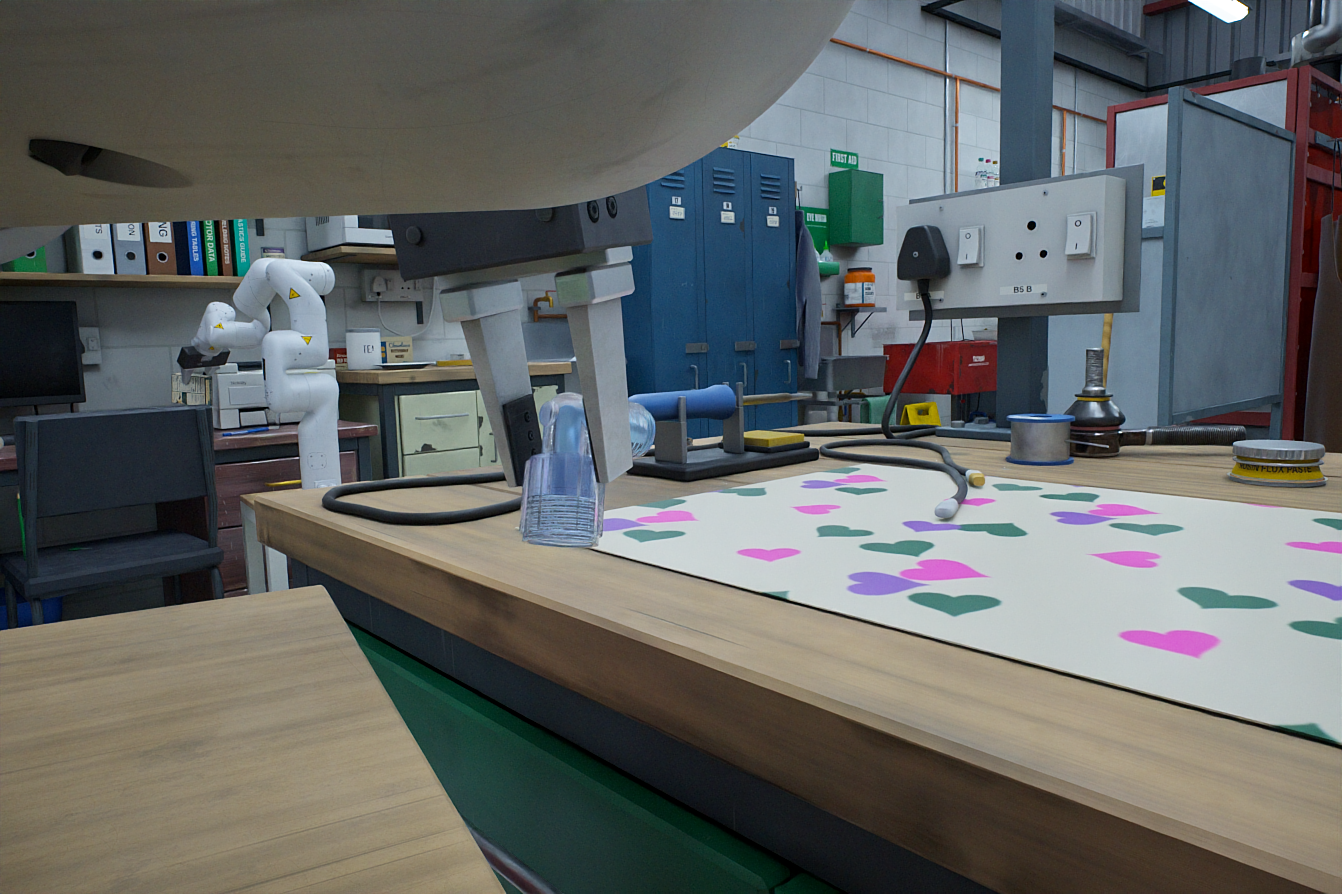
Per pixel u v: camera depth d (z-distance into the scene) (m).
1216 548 0.470
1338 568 0.426
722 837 0.365
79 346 2.735
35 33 0.077
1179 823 0.217
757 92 0.107
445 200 0.108
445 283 0.335
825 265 5.022
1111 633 0.345
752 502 0.638
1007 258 0.922
